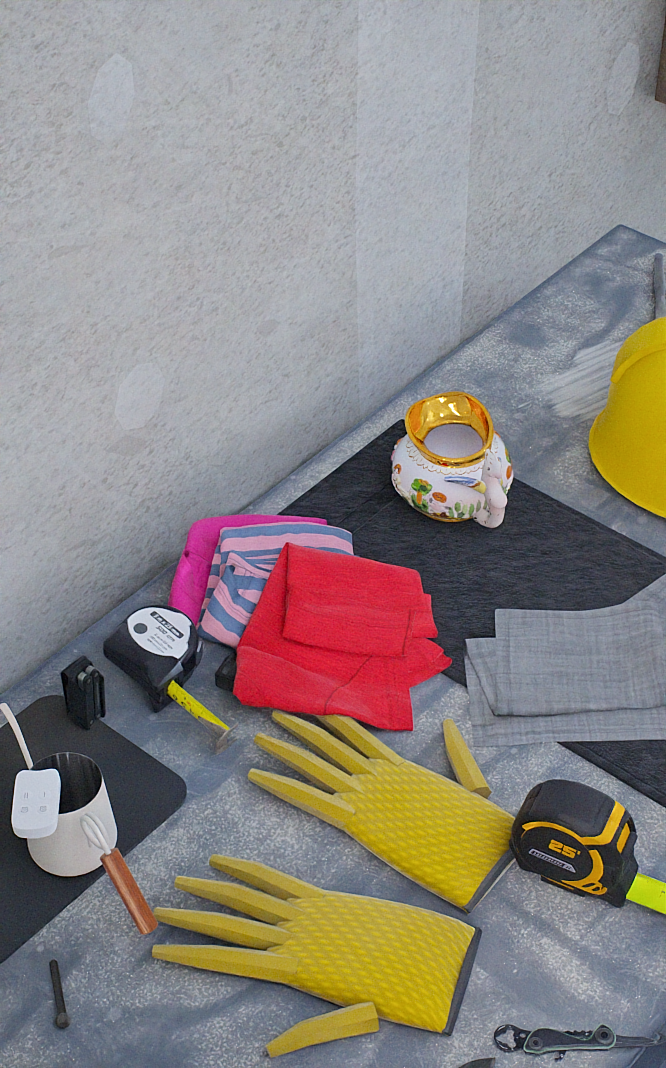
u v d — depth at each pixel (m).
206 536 1.675
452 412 1.705
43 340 1.546
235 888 1.367
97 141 1.489
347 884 1.404
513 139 2.010
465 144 1.936
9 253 1.467
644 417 1.675
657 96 2.223
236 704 1.543
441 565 1.660
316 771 1.455
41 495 1.637
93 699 1.507
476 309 2.116
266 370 1.831
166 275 1.637
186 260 1.650
